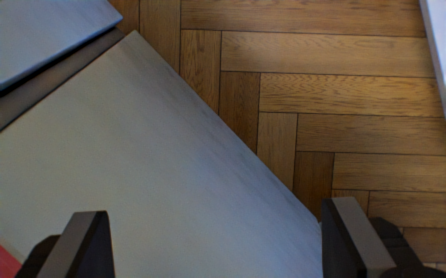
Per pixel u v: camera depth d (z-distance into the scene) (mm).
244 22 1082
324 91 1113
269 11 1078
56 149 405
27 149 372
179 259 437
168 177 553
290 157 1143
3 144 353
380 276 100
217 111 1120
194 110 872
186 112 818
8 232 294
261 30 1086
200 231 517
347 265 114
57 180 374
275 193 907
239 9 1076
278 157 1143
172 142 651
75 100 504
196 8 1075
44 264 113
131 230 407
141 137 576
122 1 1071
